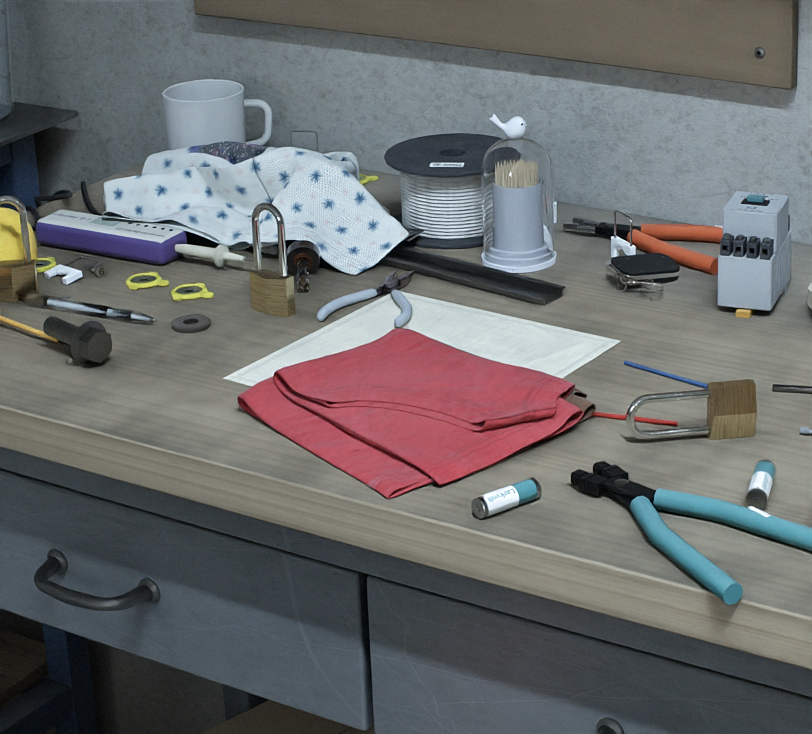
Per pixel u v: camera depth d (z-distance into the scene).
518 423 1.555
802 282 1.829
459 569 1.448
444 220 1.944
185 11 2.237
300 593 1.584
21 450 1.658
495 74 2.049
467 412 1.566
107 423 1.616
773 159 1.913
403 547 1.470
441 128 2.105
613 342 1.720
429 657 1.533
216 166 2.059
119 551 1.680
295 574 1.580
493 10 2.005
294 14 2.136
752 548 1.390
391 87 2.122
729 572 1.361
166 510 1.632
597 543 1.406
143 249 1.927
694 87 1.934
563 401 1.568
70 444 1.624
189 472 1.562
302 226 1.916
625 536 1.413
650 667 1.425
